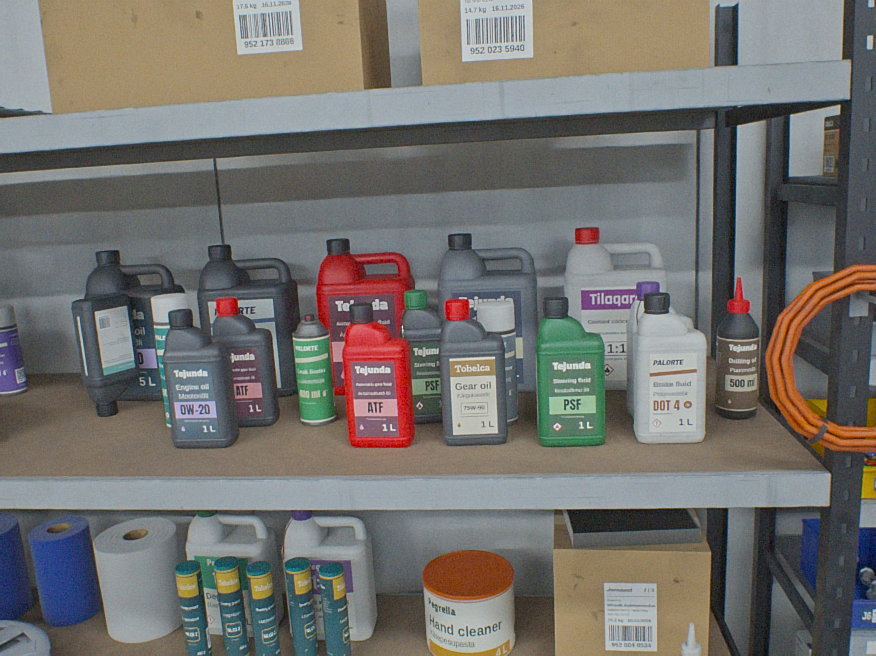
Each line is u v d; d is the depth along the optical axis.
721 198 1.643
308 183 1.838
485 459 1.166
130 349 1.511
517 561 1.979
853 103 0.937
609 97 0.971
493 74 1.075
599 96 0.972
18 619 1.875
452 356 1.194
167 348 1.252
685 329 1.152
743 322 1.246
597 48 1.044
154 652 1.716
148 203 1.892
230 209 1.872
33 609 1.919
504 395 1.209
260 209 1.864
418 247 1.840
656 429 1.178
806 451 1.121
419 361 1.320
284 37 1.139
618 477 1.073
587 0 1.034
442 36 1.077
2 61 1.859
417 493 1.111
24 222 1.938
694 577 1.453
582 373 1.167
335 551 1.679
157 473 1.180
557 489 1.086
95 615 1.880
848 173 0.956
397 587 2.032
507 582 1.619
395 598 1.893
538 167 1.771
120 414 1.506
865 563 1.686
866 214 0.962
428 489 1.108
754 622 1.899
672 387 1.162
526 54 1.061
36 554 1.804
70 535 1.815
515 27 1.056
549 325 1.164
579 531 1.506
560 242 1.801
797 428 0.996
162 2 1.139
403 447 1.237
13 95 1.873
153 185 1.881
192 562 1.644
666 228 1.768
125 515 2.079
